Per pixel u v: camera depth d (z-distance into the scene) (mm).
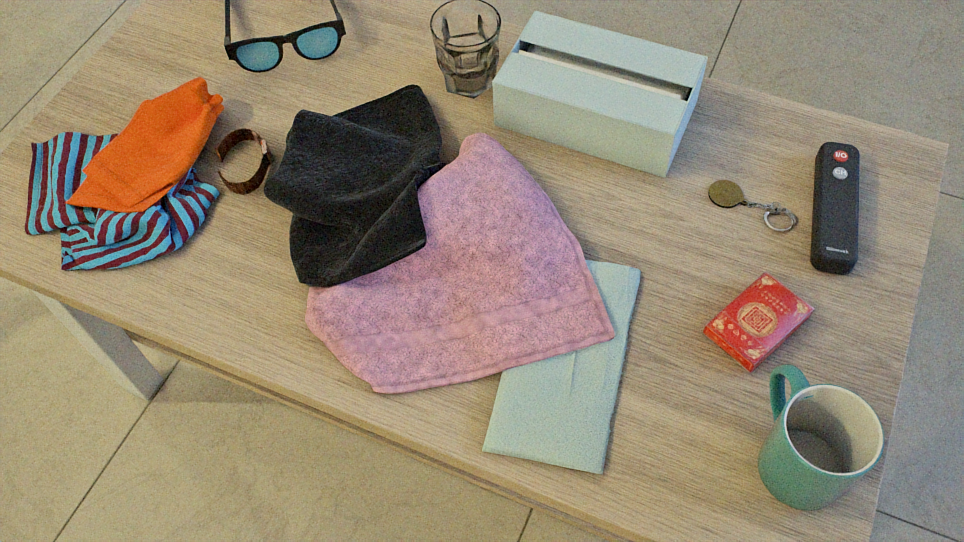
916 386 1282
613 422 791
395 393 814
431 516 1202
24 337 1380
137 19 1110
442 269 857
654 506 748
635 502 750
